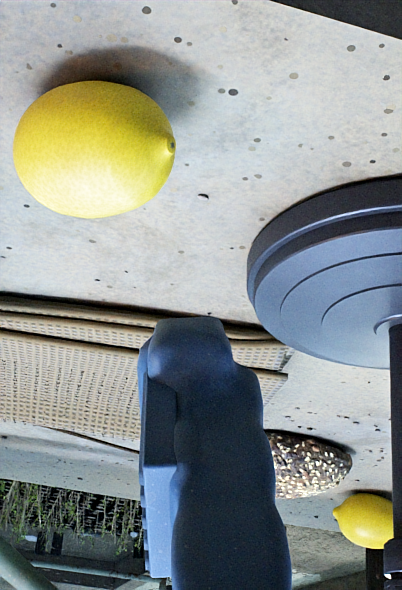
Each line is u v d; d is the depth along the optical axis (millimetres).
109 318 502
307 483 702
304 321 434
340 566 5562
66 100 305
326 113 336
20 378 583
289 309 425
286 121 342
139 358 159
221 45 308
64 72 328
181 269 462
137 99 305
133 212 414
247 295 483
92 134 297
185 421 139
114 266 466
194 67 319
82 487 944
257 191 388
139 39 309
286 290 412
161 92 333
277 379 534
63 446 799
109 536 6716
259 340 512
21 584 705
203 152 366
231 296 486
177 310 509
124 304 508
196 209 407
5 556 712
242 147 360
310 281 398
